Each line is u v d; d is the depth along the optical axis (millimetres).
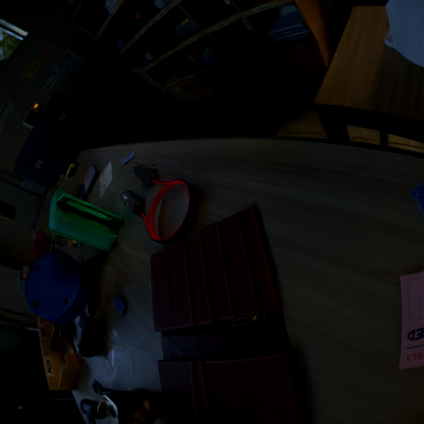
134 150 432
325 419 89
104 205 441
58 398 1527
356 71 251
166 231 260
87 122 1656
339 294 122
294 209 165
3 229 1685
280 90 1512
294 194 169
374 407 74
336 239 136
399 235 107
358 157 141
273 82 1407
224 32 1235
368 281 112
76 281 332
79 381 306
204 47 1528
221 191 223
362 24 258
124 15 1241
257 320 147
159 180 313
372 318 102
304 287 140
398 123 205
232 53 1342
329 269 133
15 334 1710
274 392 116
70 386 303
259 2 820
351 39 270
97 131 1748
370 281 112
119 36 1548
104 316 299
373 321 101
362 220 127
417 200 100
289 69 1203
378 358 89
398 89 198
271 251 166
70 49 1541
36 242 783
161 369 181
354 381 92
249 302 159
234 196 210
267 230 175
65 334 371
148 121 2258
